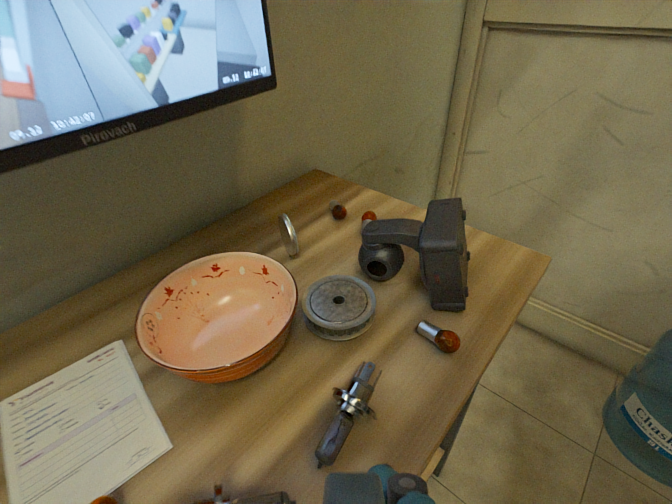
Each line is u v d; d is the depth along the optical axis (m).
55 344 0.391
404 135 0.942
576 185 0.977
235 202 0.607
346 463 0.288
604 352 1.145
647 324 1.038
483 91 1.013
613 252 1.000
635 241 0.952
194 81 0.368
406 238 0.394
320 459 0.278
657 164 0.843
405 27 0.763
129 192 0.467
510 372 1.156
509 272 0.453
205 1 0.346
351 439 0.302
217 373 0.287
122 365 0.365
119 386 0.347
